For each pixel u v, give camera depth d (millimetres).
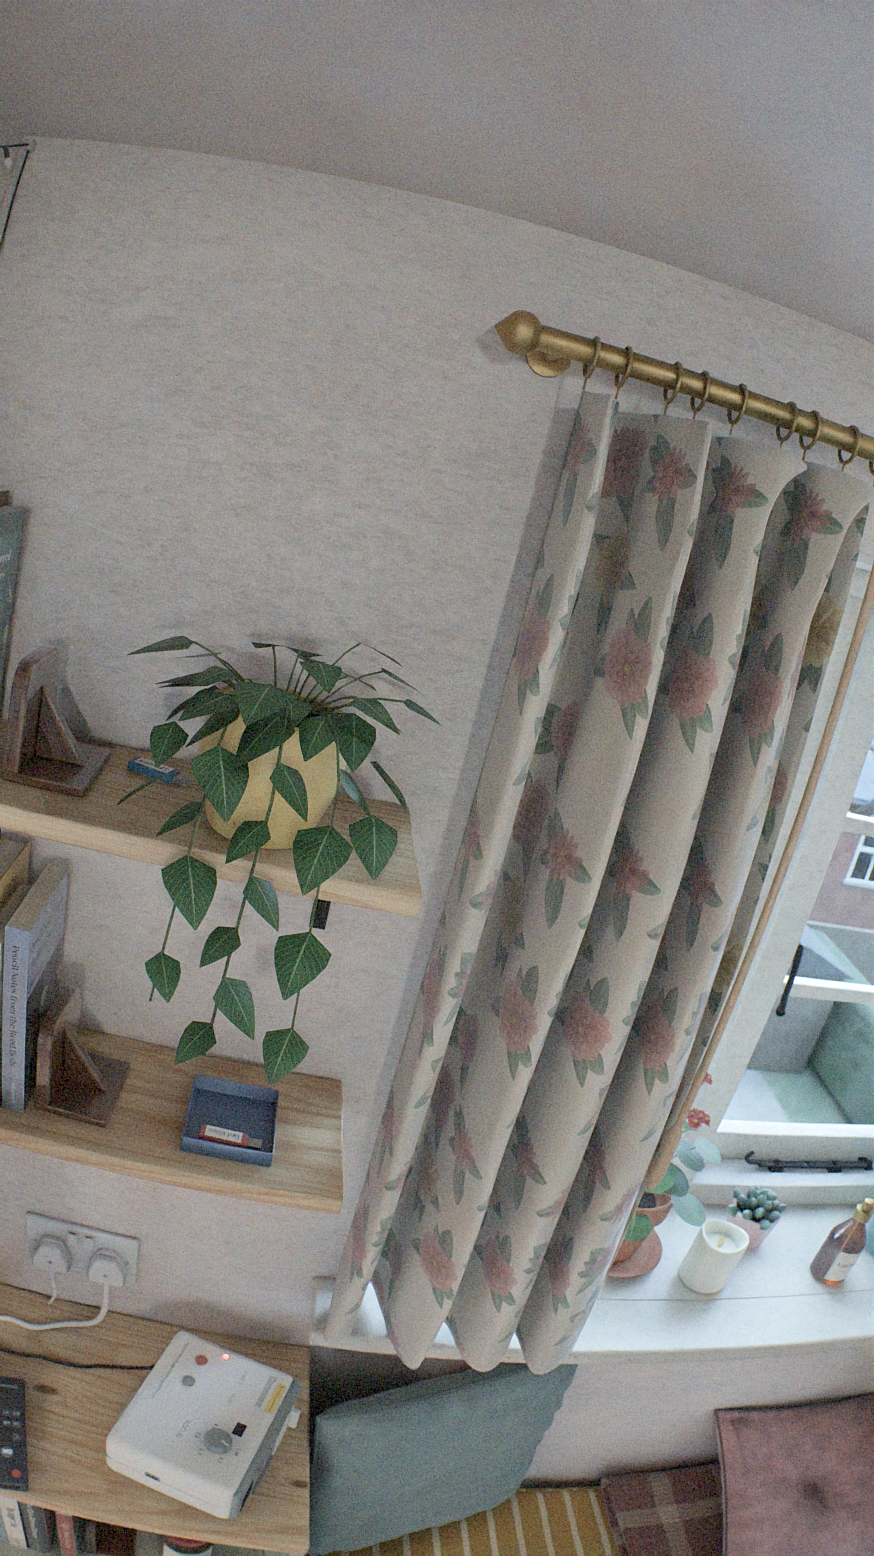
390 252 791
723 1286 1197
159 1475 810
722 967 915
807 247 635
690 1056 939
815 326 836
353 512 853
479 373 828
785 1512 1092
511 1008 870
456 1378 1087
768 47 355
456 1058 978
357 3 409
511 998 873
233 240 775
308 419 827
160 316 788
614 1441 1277
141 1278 1085
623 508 827
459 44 444
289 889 732
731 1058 1315
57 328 781
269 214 771
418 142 634
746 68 385
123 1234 1060
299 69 519
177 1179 803
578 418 754
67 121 675
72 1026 879
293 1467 926
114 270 772
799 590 761
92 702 879
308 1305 1116
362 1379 1171
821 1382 1291
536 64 450
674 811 789
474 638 894
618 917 841
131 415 811
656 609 744
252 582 863
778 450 719
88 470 820
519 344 728
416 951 977
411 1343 961
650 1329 1104
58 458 814
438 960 869
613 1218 914
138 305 783
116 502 831
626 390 842
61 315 778
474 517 864
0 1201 1036
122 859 924
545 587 759
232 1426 890
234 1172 823
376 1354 1155
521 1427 1095
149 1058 954
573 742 845
